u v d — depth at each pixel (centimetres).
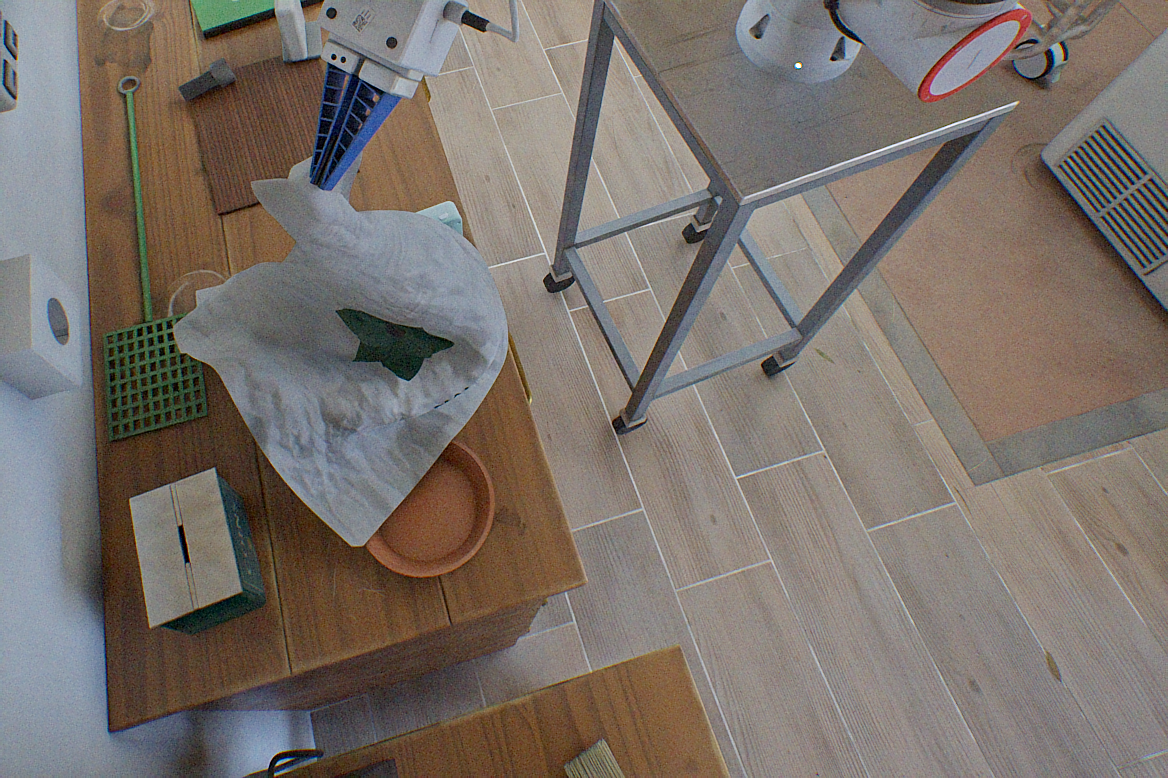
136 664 66.7
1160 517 155.1
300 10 99.2
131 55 101.5
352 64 45.4
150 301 83.1
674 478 160.5
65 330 66.0
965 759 136.0
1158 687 141.0
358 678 108.8
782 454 162.4
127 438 76.4
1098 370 170.1
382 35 43.3
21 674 54.1
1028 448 162.1
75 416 73.3
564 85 212.7
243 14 102.8
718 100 96.1
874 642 145.0
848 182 195.5
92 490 72.9
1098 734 137.7
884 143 92.4
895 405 167.1
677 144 202.2
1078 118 182.2
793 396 168.5
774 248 186.6
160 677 66.2
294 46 96.8
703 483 159.8
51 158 83.6
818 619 147.1
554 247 187.9
